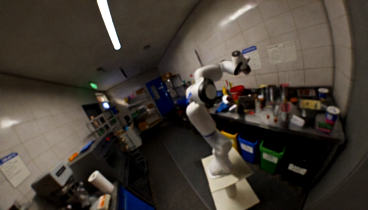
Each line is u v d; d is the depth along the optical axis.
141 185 1.325
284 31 0.503
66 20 0.341
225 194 0.880
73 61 0.854
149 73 4.239
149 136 3.565
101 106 2.496
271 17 0.524
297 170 0.459
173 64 2.810
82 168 0.605
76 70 1.069
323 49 0.270
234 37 0.999
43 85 0.577
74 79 1.222
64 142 0.724
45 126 0.503
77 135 1.044
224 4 0.802
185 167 1.599
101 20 0.638
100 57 1.268
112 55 1.464
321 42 0.261
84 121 1.395
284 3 0.346
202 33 1.369
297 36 0.425
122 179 0.852
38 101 0.466
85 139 1.200
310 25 0.275
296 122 0.439
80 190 0.374
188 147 2.107
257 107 0.893
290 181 0.546
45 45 0.327
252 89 1.161
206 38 1.370
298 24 0.360
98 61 1.332
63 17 0.296
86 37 0.698
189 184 1.240
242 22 0.798
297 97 0.631
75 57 0.826
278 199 0.500
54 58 0.535
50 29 0.270
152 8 0.877
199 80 0.472
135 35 1.296
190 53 1.912
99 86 2.484
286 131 0.480
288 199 0.429
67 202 0.237
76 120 1.165
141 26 1.147
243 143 1.066
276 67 0.760
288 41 0.522
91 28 0.640
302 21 0.315
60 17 0.273
